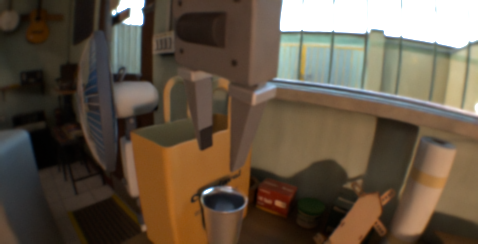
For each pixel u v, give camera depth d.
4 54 1.520
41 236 0.720
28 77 1.707
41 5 1.621
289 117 0.611
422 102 0.405
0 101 1.604
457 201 0.346
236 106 0.196
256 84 0.173
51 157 2.035
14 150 0.630
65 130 1.828
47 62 2.032
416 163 0.326
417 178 0.316
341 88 0.531
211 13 0.158
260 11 0.140
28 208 0.669
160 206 0.358
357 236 0.347
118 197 1.724
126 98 0.572
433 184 0.288
